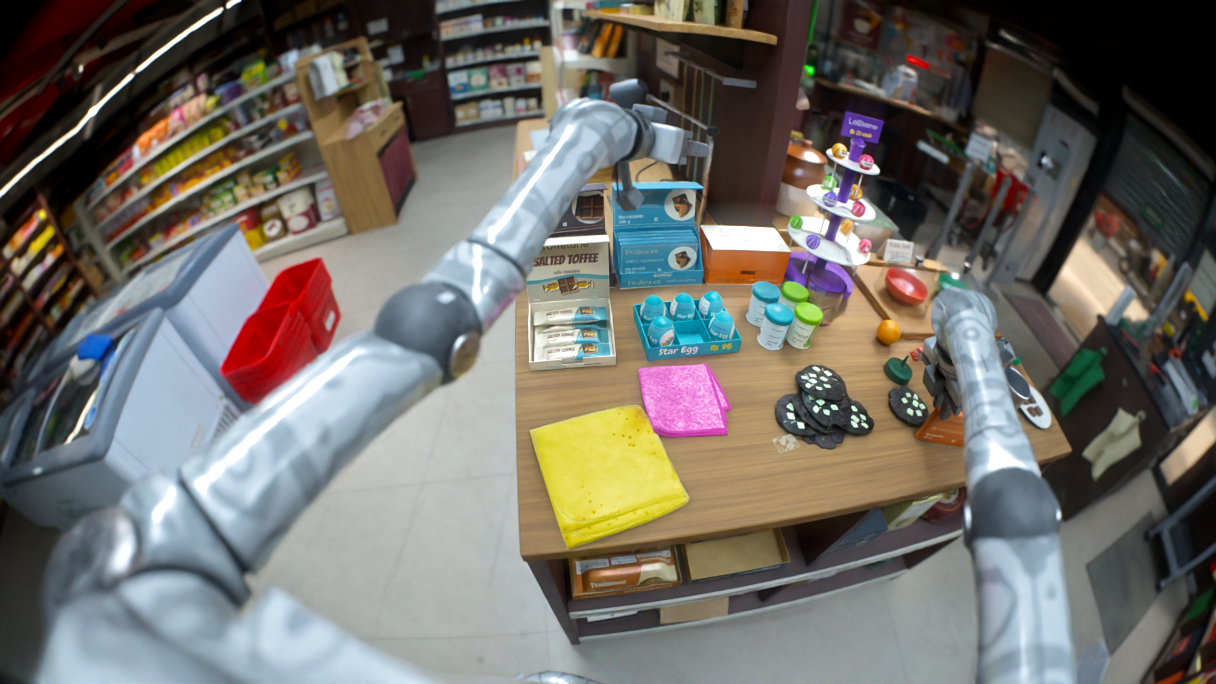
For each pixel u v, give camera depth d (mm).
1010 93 1794
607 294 742
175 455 1224
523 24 3087
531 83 3725
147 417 1072
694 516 576
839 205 687
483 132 4063
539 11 3186
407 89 3471
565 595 922
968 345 358
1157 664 686
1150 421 723
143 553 143
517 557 1482
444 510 1585
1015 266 2325
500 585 1429
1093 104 883
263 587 1403
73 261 2380
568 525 563
